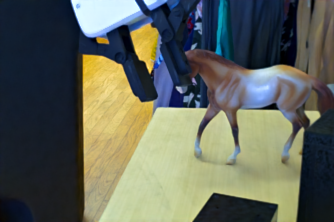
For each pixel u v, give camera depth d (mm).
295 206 554
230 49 1178
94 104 3613
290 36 1695
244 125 811
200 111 885
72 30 1681
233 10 1573
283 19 1558
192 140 754
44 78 1645
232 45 1345
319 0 1062
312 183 467
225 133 779
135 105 3565
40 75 1630
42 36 1598
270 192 589
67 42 1678
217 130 792
